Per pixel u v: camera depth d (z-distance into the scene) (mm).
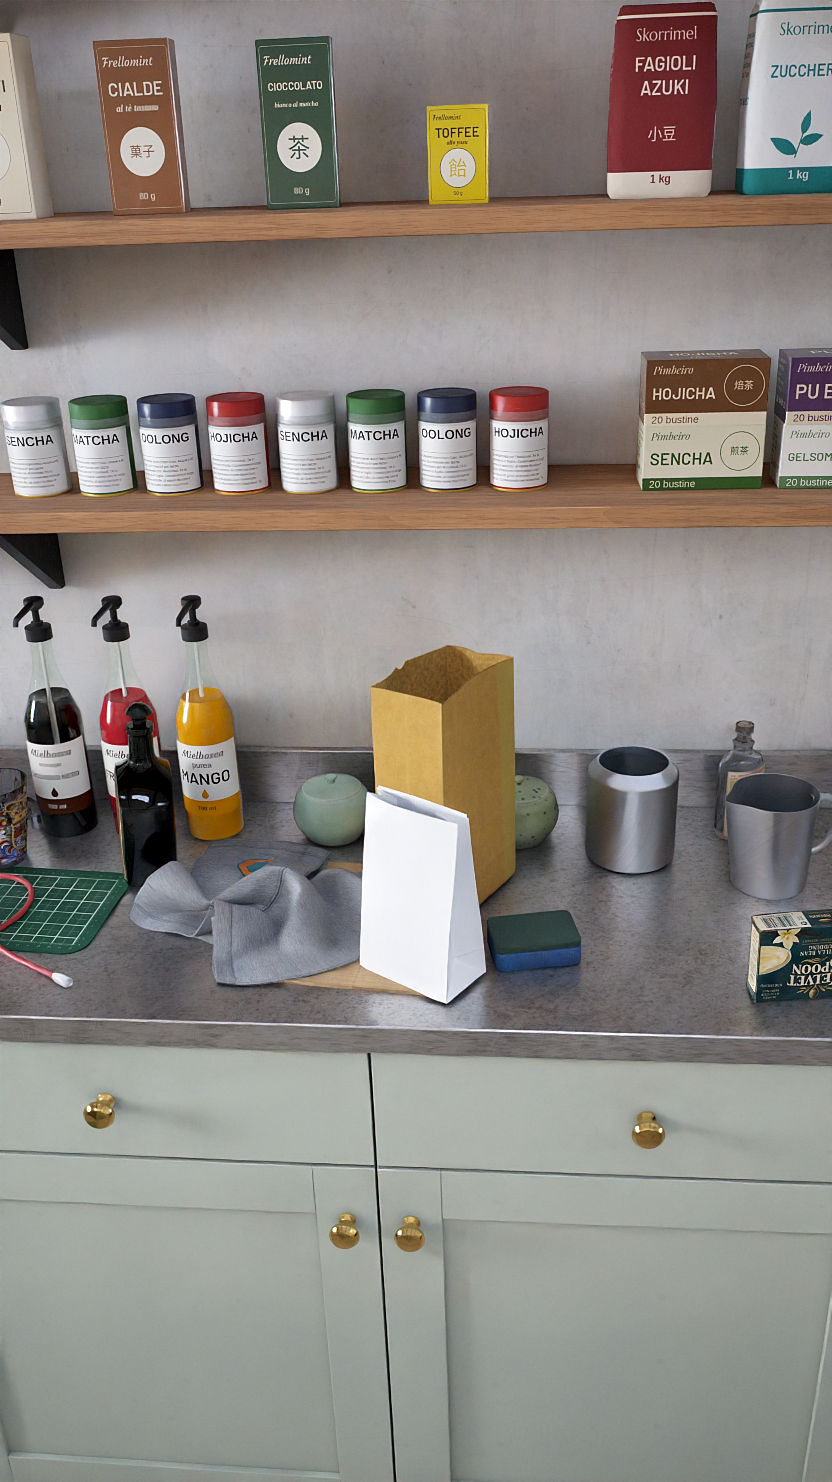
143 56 1233
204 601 1640
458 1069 1315
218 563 1616
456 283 1446
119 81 1243
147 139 1265
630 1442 1551
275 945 1419
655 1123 1292
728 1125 1315
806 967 1283
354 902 1453
